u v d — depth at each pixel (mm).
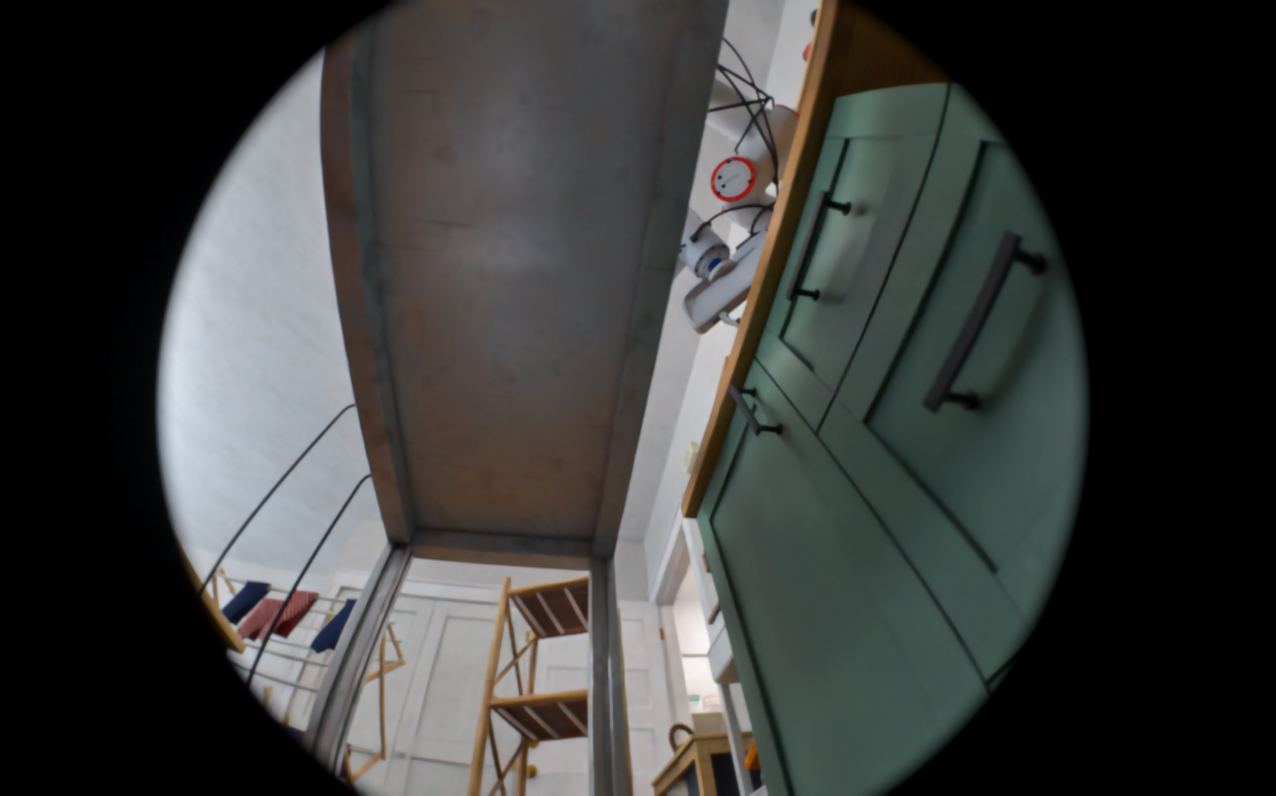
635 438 536
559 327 489
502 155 390
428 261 439
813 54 1070
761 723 462
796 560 464
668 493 2937
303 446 2831
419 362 501
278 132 1782
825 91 441
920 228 315
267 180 1905
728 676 864
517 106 367
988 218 254
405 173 390
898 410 338
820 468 430
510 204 415
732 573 629
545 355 507
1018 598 201
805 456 460
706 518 747
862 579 354
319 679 2138
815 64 442
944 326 295
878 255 367
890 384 351
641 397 503
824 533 420
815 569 426
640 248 447
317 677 2143
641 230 437
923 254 311
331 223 375
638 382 492
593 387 535
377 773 1784
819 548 425
